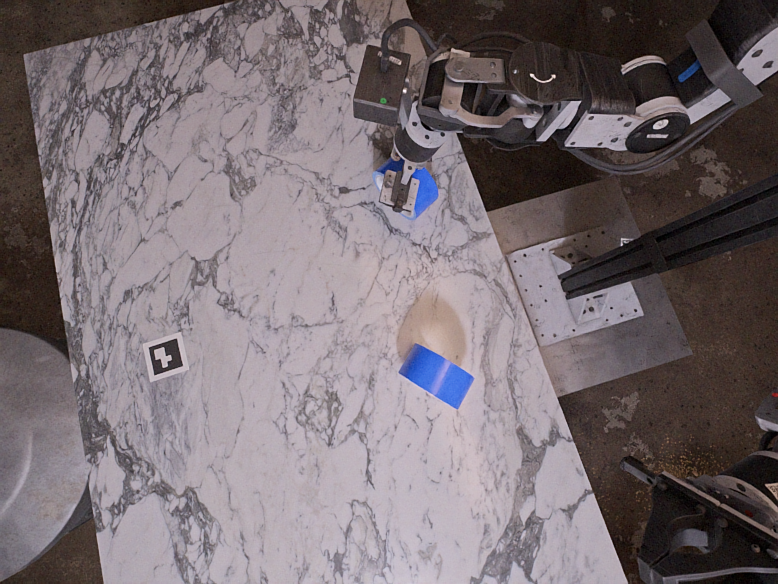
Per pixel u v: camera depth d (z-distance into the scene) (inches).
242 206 25.56
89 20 62.42
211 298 24.37
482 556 21.66
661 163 16.46
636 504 49.09
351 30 28.24
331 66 27.65
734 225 17.83
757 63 13.44
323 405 23.17
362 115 15.99
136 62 27.61
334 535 21.81
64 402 28.81
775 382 52.11
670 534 11.58
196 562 21.51
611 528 48.53
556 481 22.43
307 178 25.98
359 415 23.07
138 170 26.01
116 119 26.73
